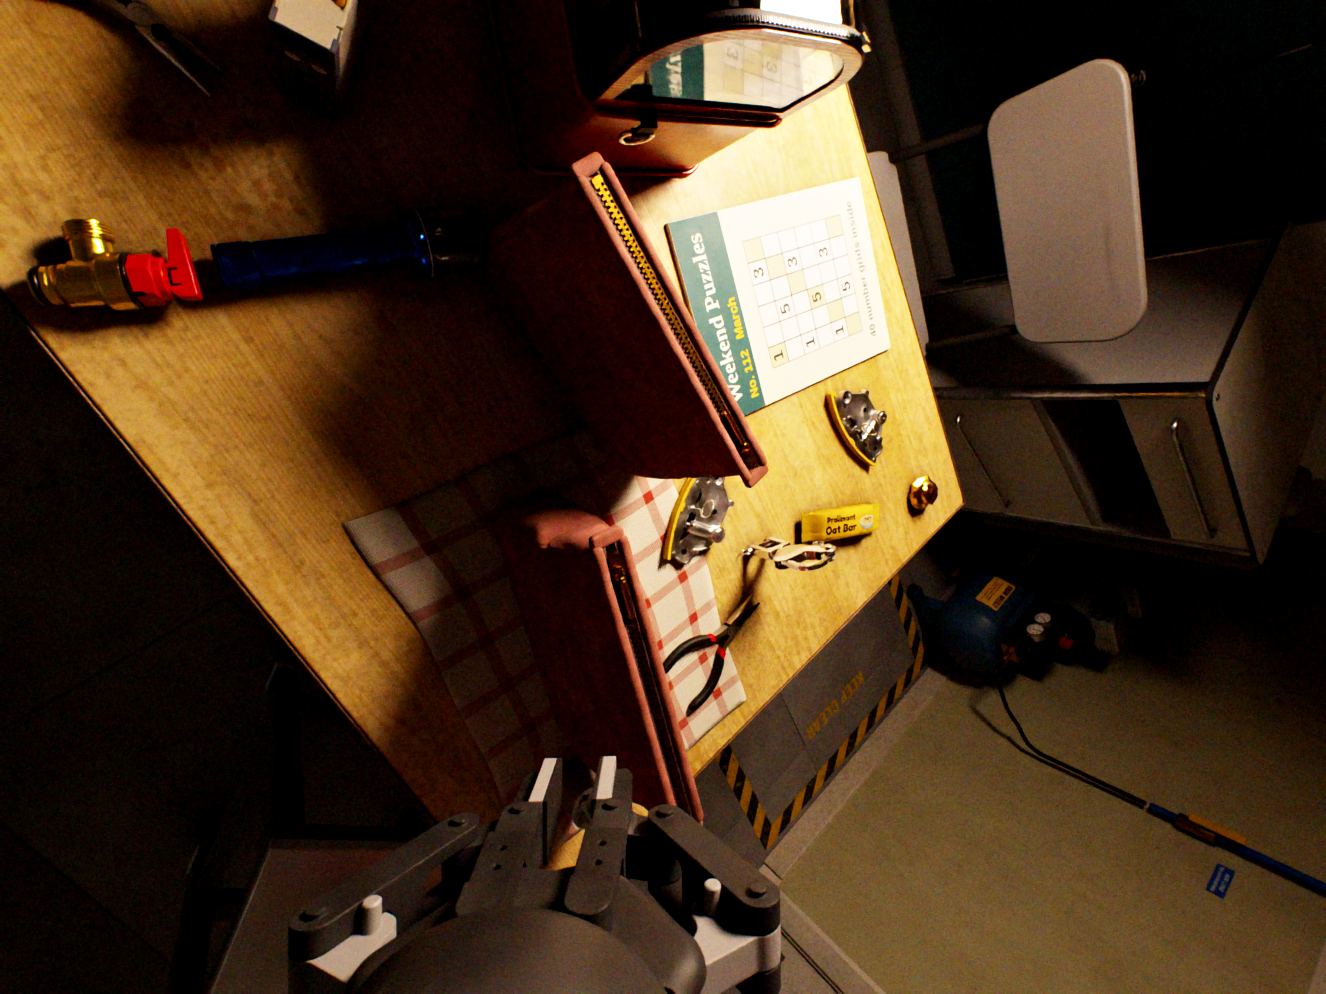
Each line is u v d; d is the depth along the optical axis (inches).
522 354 19.40
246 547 15.90
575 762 21.44
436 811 19.17
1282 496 46.50
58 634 35.19
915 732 74.59
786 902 63.04
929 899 58.46
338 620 17.21
